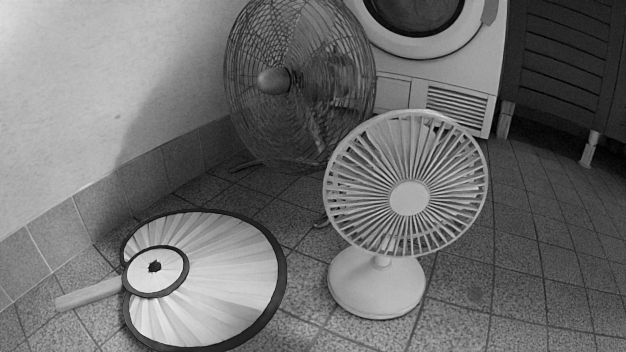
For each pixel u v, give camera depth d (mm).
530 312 295
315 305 345
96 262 364
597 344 207
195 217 486
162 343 262
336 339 300
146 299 312
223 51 595
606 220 452
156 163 509
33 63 240
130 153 455
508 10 667
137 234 422
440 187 234
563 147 882
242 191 575
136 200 481
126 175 450
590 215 478
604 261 342
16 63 214
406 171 231
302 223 493
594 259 354
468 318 309
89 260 364
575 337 233
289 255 425
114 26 347
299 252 433
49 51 258
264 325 311
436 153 223
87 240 387
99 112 375
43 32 237
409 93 896
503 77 759
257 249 430
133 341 261
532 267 372
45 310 253
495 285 353
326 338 301
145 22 398
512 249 416
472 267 391
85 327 257
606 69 527
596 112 604
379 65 901
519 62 707
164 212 500
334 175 270
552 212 503
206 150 628
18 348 181
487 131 811
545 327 266
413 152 240
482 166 219
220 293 345
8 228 243
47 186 308
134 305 299
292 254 427
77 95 328
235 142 712
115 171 426
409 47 782
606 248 371
